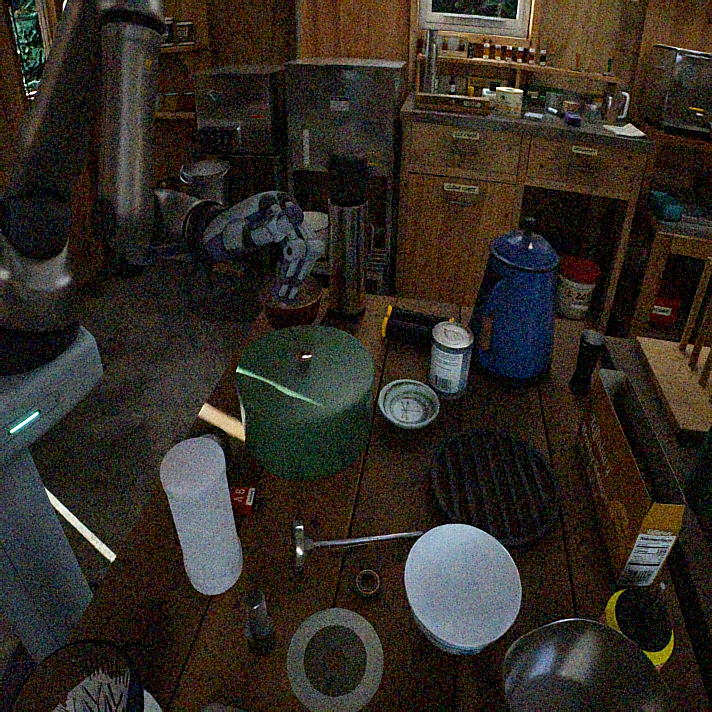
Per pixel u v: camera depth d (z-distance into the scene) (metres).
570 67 2.217
